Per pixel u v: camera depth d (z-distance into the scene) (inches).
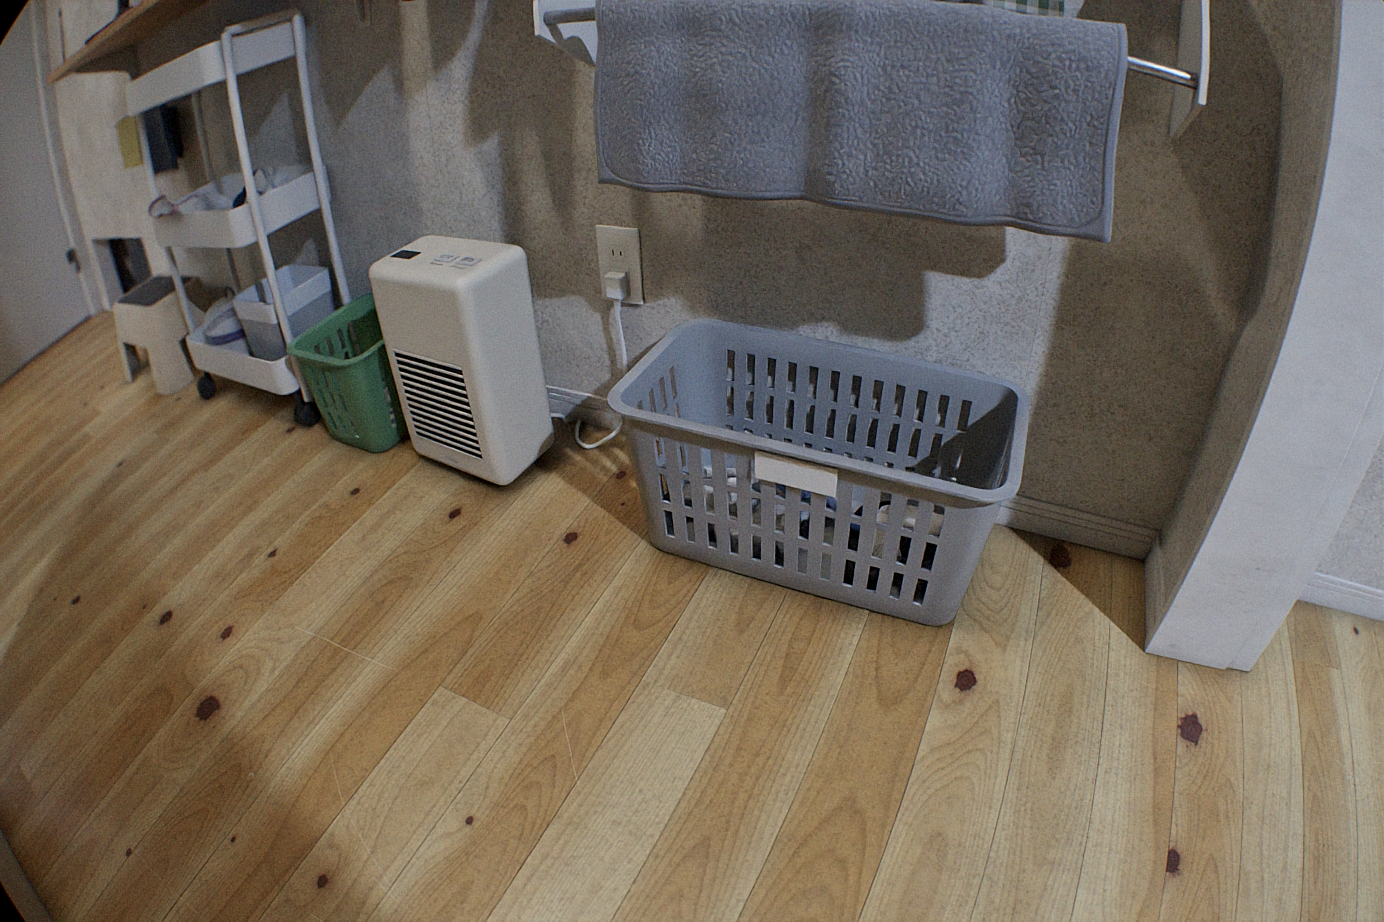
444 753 29.86
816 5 23.97
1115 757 27.90
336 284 53.21
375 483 45.31
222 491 44.95
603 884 25.17
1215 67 22.05
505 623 36.09
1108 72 20.42
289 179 45.15
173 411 54.34
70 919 18.47
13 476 47.40
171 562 39.08
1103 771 27.44
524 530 41.58
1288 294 21.47
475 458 42.86
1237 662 30.25
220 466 47.36
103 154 59.57
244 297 48.47
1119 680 31.29
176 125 47.79
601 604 37.11
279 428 51.03
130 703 29.91
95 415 55.14
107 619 34.63
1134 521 36.83
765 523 35.11
